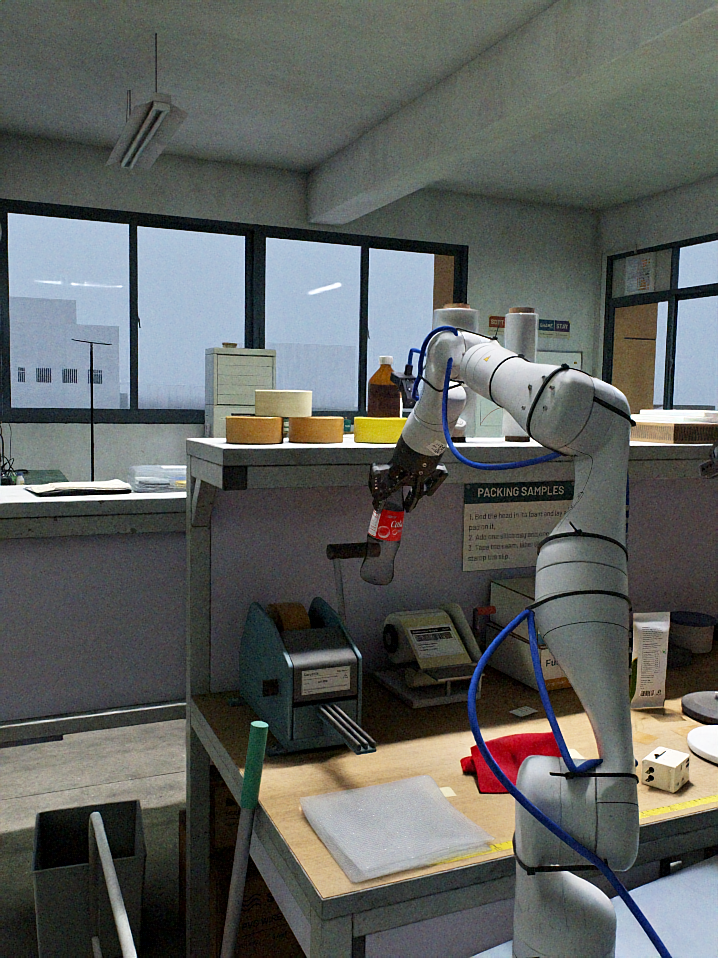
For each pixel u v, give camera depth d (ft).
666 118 17.949
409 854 3.613
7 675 5.364
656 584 6.937
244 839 4.029
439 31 13.900
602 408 3.022
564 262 26.415
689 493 6.990
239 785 4.380
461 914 3.573
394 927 3.450
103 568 5.540
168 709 5.705
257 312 22.700
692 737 4.773
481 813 3.982
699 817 4.041
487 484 6.201
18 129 19.553
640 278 25.307
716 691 5.484
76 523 5.363
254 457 4.644
